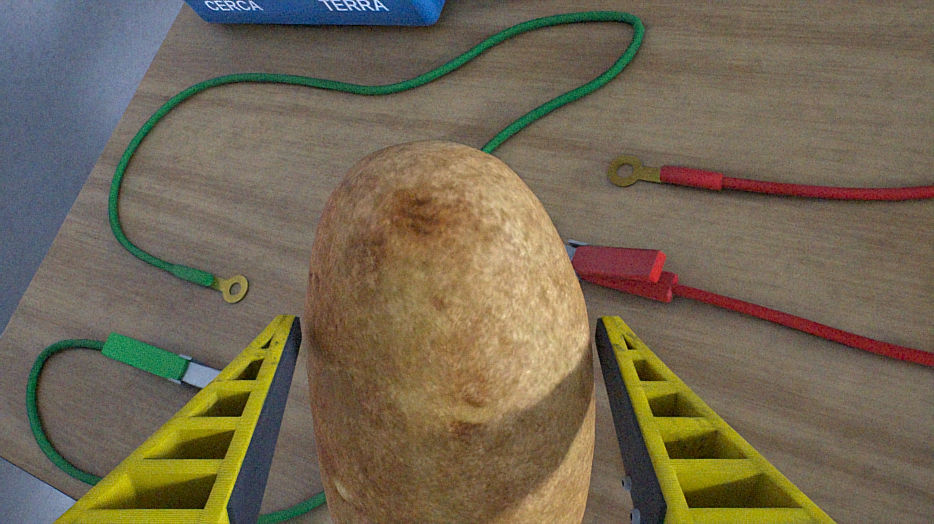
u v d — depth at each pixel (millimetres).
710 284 284
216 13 439
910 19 294
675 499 121
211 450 138
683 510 119
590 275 299
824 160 285
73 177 713
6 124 652
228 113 427
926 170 270
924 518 231
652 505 125
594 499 270
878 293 260
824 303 266
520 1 375
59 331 412
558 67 350
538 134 340
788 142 294
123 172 442
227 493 121
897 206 269
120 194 436
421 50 388
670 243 296
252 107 421
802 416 255
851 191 273
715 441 138
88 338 401
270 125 410
